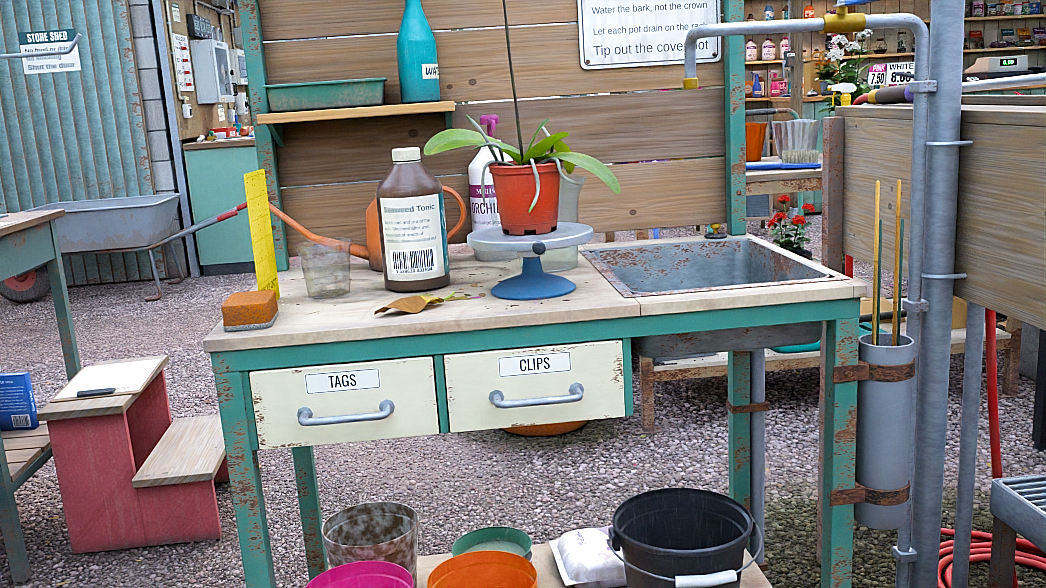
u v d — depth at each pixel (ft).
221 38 23.671
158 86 19.266
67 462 7.404
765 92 28.172
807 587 6.435
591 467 8.743
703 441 9.191
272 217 5.262
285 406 3.950
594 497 8.097
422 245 4.445
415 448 9.504
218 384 3.909
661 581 4.555
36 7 18.534
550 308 4.000
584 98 5.375
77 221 17.362
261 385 3.919
